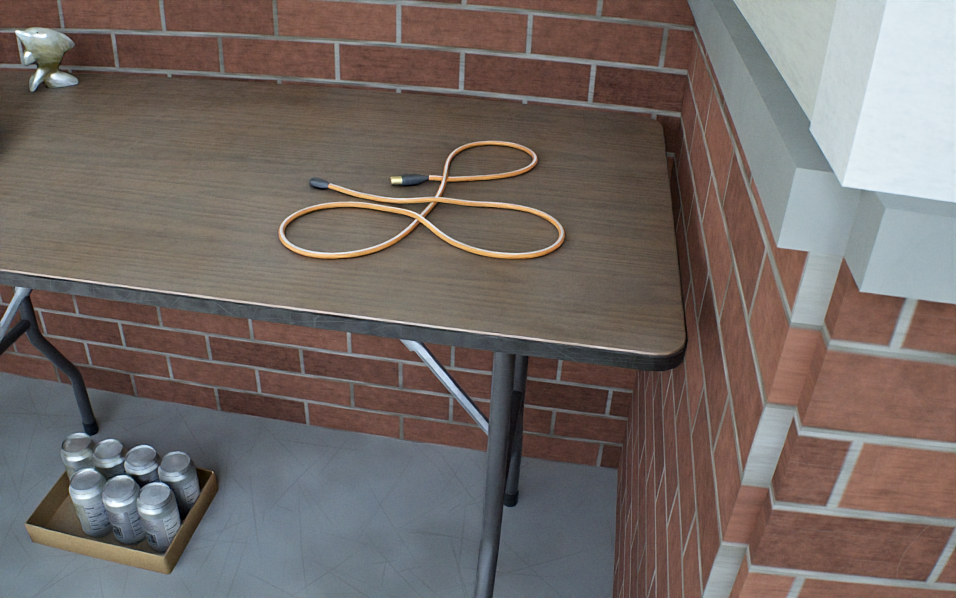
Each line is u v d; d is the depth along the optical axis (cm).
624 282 76.5
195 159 97.7
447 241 81.3
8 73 128.9
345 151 101.2
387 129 108.3
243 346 158.2
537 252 79.6
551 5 115.3
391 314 70.2
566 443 157.6
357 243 80.8
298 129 107.3
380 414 161.5
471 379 153.2
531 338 68.1
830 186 42.9
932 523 51.6
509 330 68.8
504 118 113.9
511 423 118.5
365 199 89.5
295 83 127.9
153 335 160.8
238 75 128.7
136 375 167.5
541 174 97.4
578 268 78.4
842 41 42.7
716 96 86.6
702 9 89.7
